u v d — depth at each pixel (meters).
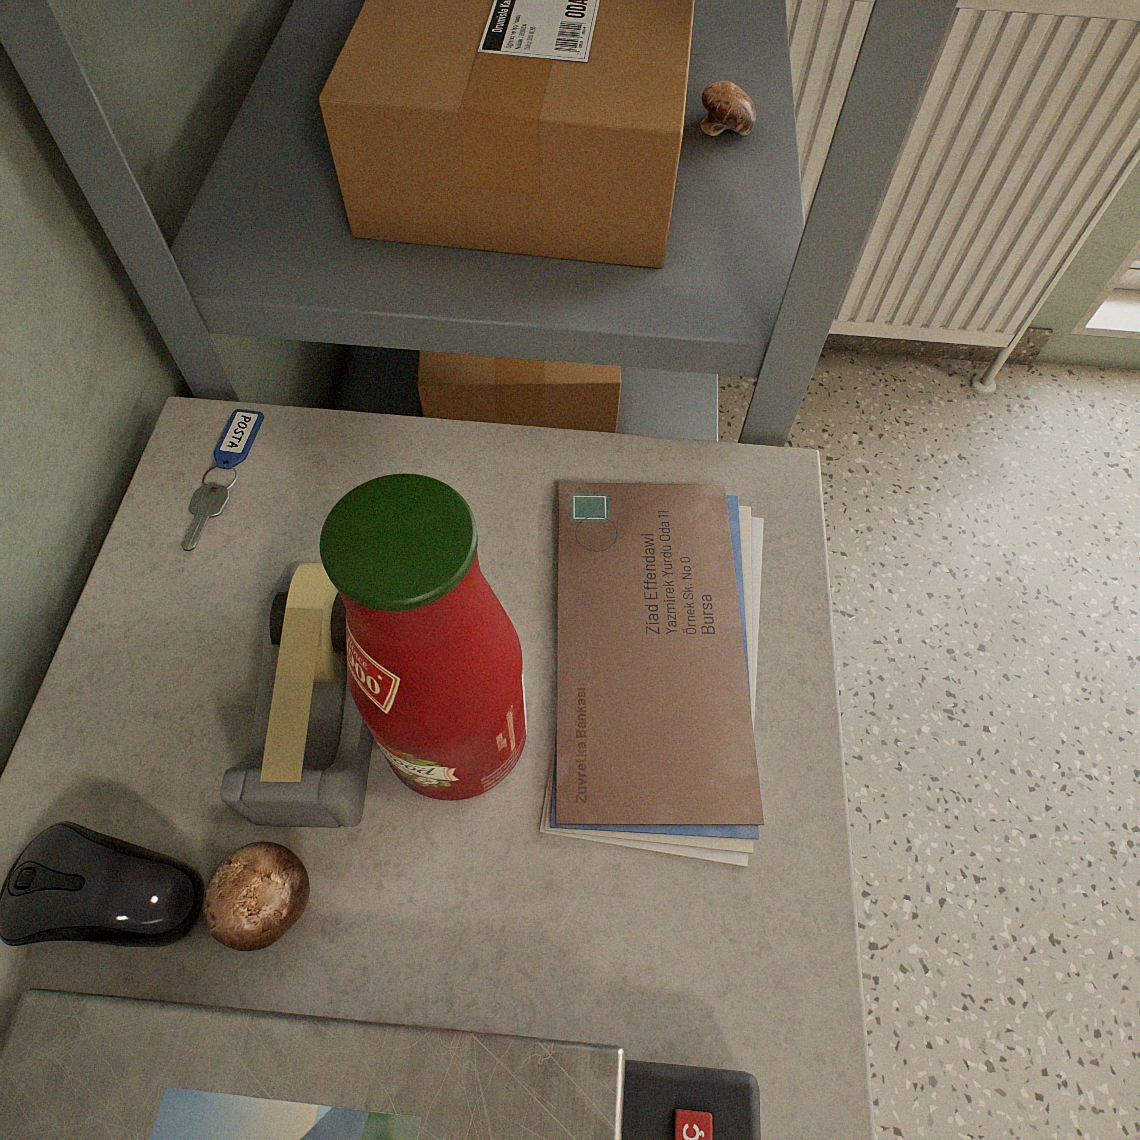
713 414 0.978
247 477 0.550
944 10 0.361
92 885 0.382
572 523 0.528
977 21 1.071
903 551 1.480
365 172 0.536
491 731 0.375
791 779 0.456
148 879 0.392
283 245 0.577
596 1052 0.347
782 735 0.469
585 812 0.437
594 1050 0.348
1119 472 1.582
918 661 1.371
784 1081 0.384
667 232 0.548
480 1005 0.397
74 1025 0.347
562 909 0.420
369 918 0.415
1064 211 1.285
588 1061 0.345
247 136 0.638
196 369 0.604
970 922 1.169
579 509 0.534
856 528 1.502
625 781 0.445
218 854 0.429
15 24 0.400
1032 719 1.325
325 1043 0.346
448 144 0.512
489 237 0.567
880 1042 1.092
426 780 0.410
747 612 0.503
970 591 1.441
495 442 0.570
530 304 0.553
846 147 0.418
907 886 1.191
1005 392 1.678
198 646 0.487
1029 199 1.273
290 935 0.410
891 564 1.465
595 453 0.567
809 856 0.436
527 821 0.441
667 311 0.553
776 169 0.634
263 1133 0.329
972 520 1.517
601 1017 0.396
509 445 0.569
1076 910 1.181
